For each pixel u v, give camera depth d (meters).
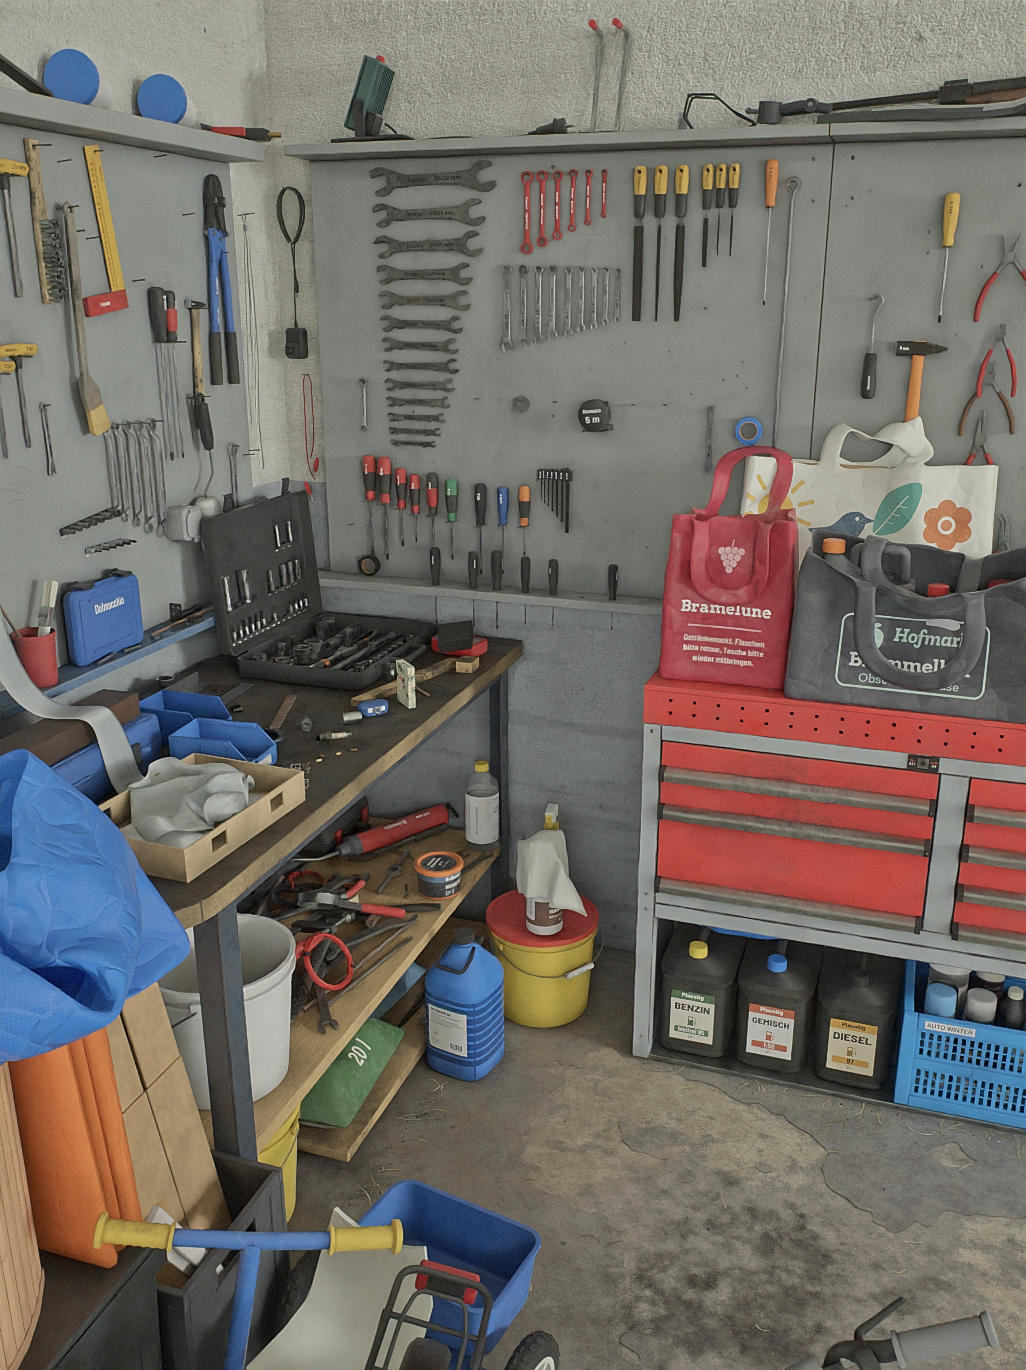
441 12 2.646
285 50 2.784
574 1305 2.094
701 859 2.566
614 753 3.057
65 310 2.245
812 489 2.605
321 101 2.794
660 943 2.931
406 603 3.118
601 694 3.017
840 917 2.473
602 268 2.669
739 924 2.584
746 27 2.462
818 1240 2.240
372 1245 1.499
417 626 2.999
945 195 2.407
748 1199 2.341
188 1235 1.444
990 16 2.319
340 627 3.071
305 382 3.021
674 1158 2.451
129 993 1.440
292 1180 2.268
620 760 3.058
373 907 2.658
